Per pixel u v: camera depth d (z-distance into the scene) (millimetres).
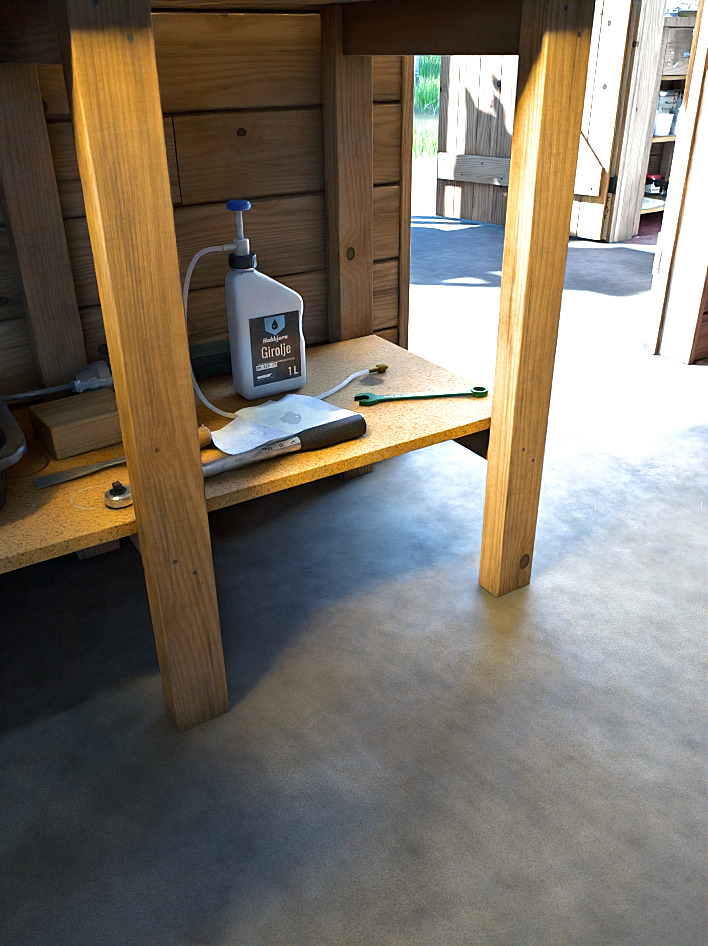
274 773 987
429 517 1519
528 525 1262
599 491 1599
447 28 1072
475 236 3754
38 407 1123
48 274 1189
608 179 3466
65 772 993
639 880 855
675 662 1155
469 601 1288
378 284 1578
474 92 3760
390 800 950
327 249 1466
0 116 1077
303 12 1296
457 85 3810
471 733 1040
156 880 862
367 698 1099
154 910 832
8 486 1020
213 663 1030
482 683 1122
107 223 746
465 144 3891
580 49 951
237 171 1339
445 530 1478
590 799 947
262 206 1387
